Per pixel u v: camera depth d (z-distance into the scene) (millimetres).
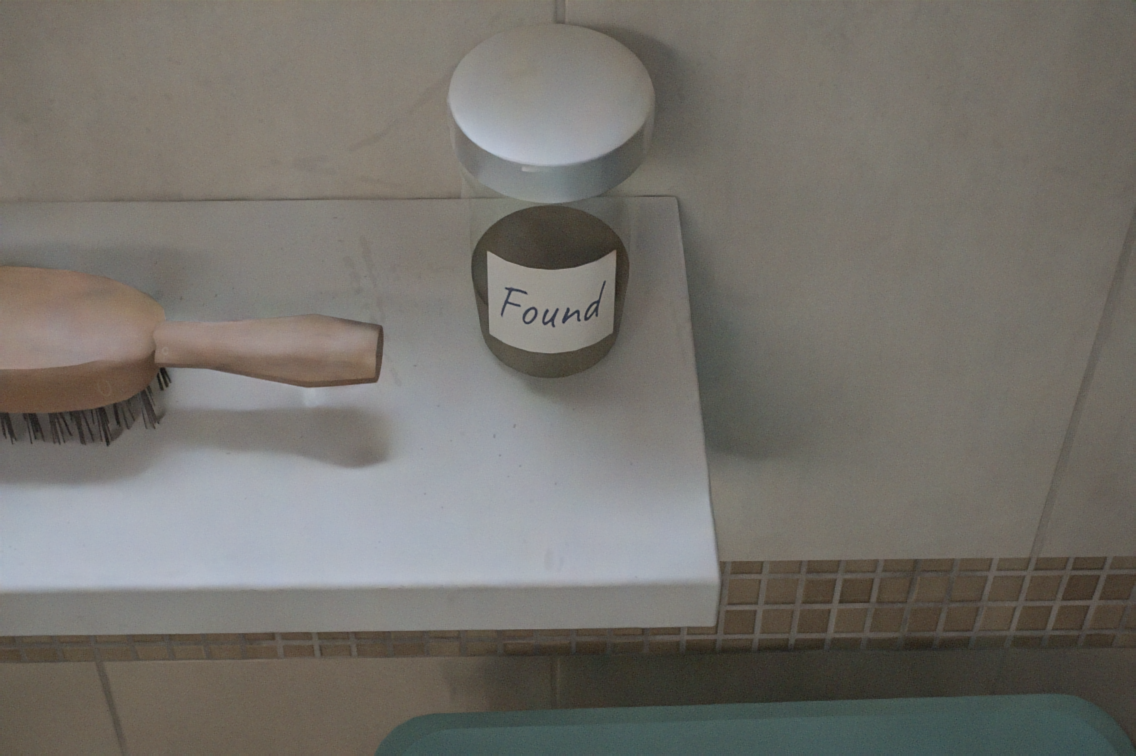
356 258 532
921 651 733
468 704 753
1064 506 670
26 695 741
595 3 511
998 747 648
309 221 546
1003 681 749
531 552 441
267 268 528
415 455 467
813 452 646
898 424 637
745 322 600
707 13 514
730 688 748
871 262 582
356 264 530
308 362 452
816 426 637
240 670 732
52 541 443
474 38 518
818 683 747
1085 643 731
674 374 492
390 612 440
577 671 738
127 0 507
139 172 550
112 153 545
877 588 703
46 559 438
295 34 516
